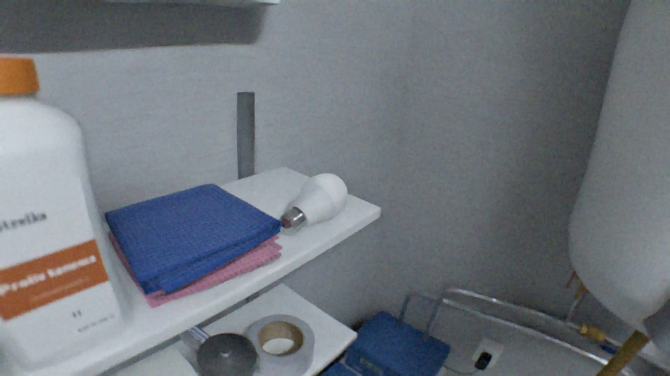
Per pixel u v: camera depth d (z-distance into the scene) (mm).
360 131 773
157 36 341
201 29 387
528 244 750
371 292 1163
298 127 602
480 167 799
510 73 686
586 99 575
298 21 516
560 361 719
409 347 904
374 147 850
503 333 841
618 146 329
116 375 387
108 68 305
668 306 255
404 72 858
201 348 376
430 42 799
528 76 658
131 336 202
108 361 181
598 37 519
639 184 288
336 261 880
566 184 654
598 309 631
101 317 183
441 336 1000
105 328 187
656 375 571
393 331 968
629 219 299
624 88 321
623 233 306
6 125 124
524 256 763
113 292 188
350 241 908
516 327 771
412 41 830
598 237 352
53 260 149
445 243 919
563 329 705
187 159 437
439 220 915
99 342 184
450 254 915
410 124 903
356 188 841
